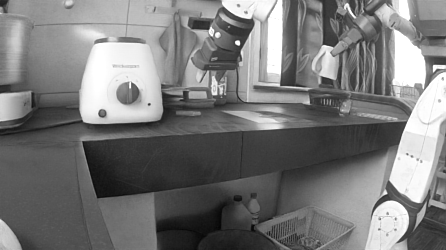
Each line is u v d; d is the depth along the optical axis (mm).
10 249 110
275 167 669
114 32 1084
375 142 937
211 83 1240
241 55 1390
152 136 499
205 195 1483
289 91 1665
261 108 1207
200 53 649
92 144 442
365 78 1930
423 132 492
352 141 839
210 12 1298
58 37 956
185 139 533
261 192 1691
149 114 591
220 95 1260
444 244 1236
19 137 423
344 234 1118
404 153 561
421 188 517
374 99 1363
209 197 1498
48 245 136
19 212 167
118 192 480
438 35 422
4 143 368
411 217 521
